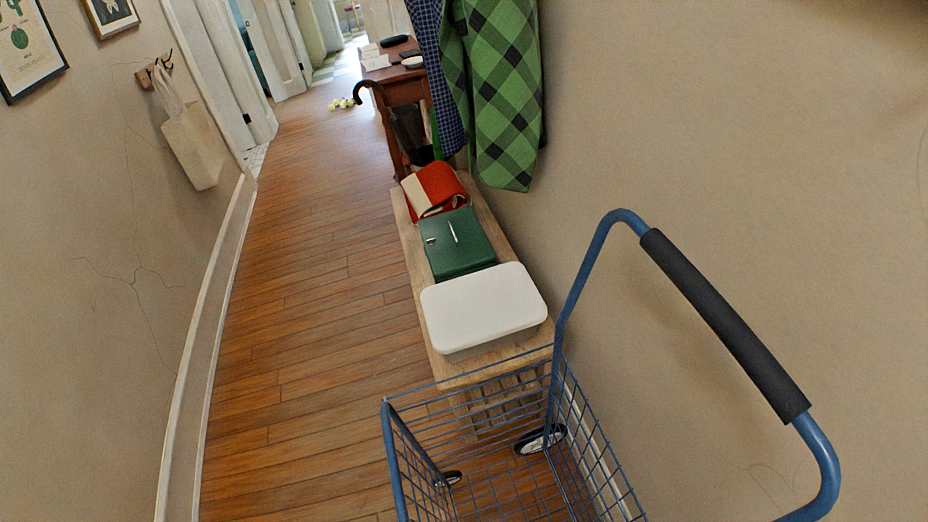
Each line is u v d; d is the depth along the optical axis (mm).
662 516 638
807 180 236
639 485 721
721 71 283
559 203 753
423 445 1180
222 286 1752
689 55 312
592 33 451
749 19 234
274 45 3634
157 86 1399
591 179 592
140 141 1298
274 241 2057
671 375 512
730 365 381
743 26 242
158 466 976
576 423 1017
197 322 1452
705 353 423
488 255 990
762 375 251
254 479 1129
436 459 1144
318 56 4784
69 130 880
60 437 647
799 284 268
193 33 2298
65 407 696
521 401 1181
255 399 1353
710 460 453
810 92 209
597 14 425
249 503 1070
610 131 494
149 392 1059
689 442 499
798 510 218
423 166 1535
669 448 563
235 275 1891
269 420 1286
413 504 1051
